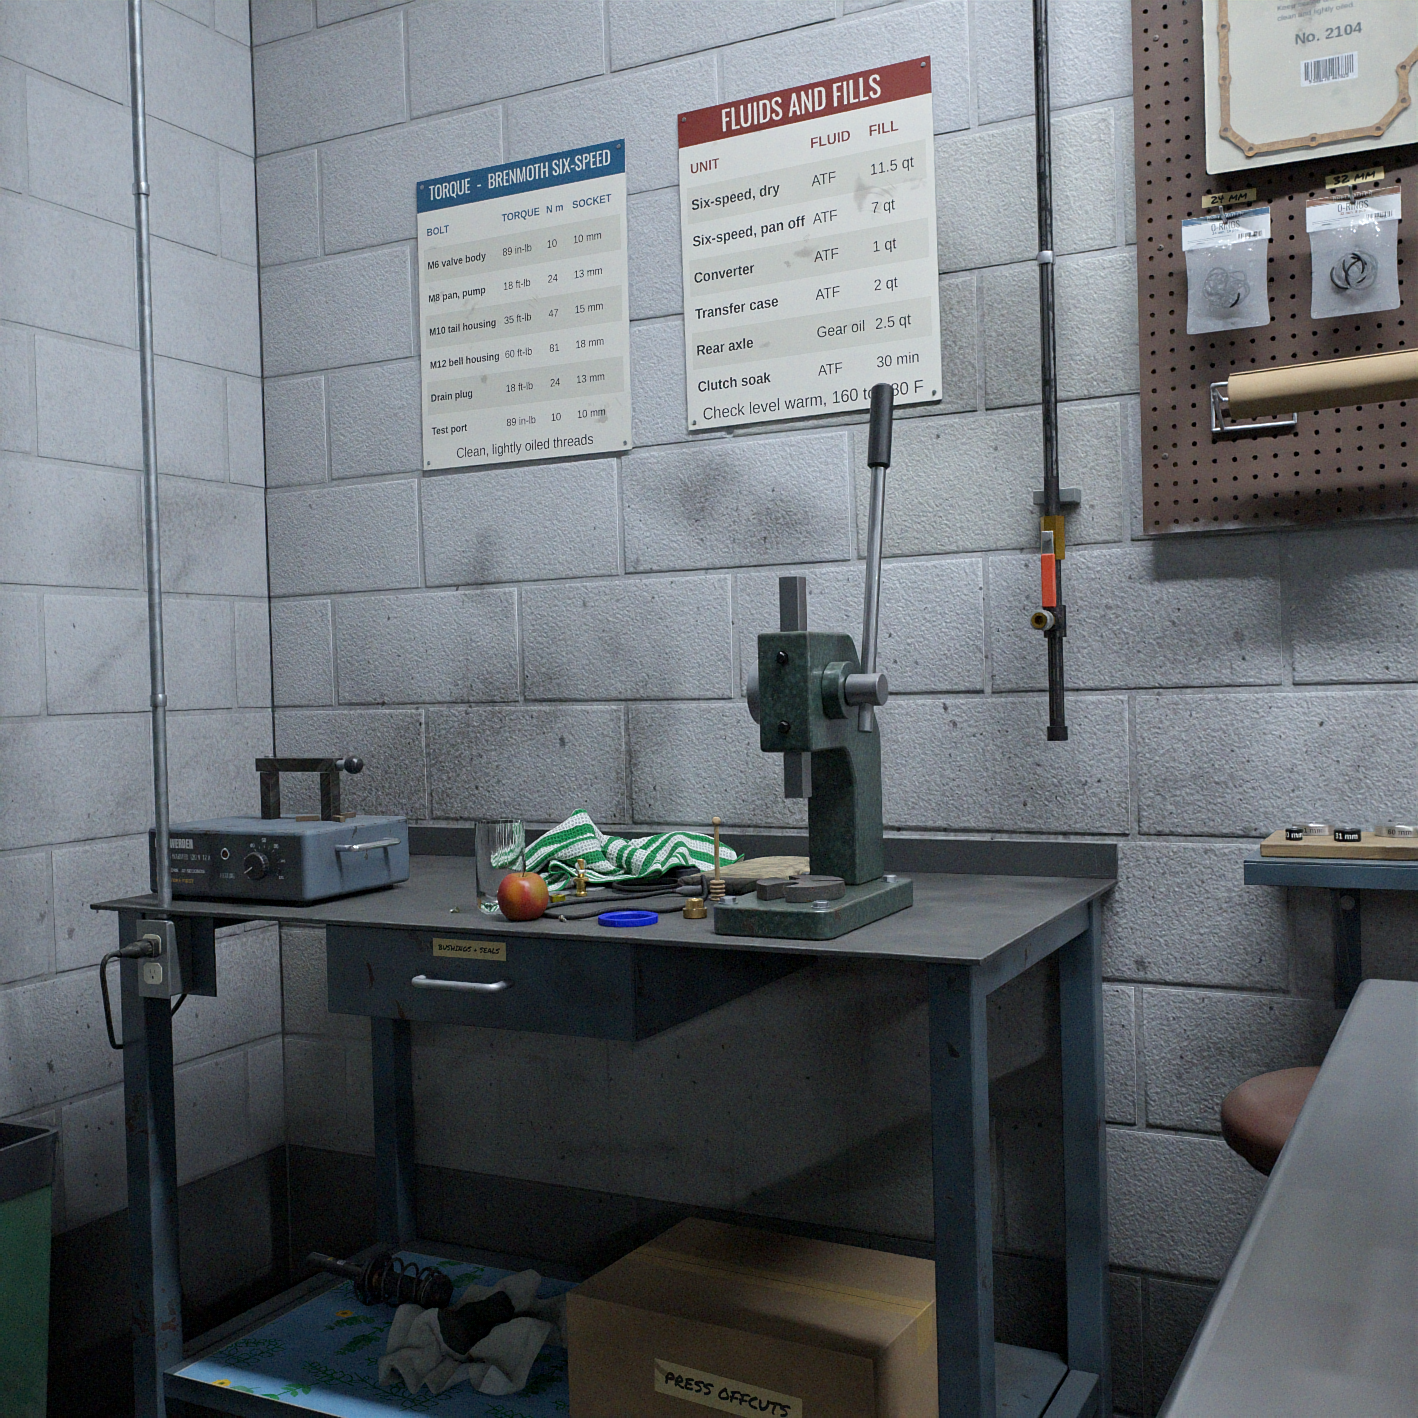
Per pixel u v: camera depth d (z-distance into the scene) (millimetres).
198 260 2685
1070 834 2153
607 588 2489
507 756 2590
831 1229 2339
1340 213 1906
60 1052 2400
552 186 2512
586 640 2510
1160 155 2038
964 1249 1599
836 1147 2329
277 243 2794
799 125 2306
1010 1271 2208
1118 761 2117
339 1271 2392
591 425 2490
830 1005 2326
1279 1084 1769
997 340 2179
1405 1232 763
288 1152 2849
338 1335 2266
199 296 2686
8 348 2338
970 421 2200
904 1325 1780
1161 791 2091
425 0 2629
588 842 2220
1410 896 1951
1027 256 2156
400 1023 2643
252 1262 2759
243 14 2793
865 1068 2307
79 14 2466
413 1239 2655
